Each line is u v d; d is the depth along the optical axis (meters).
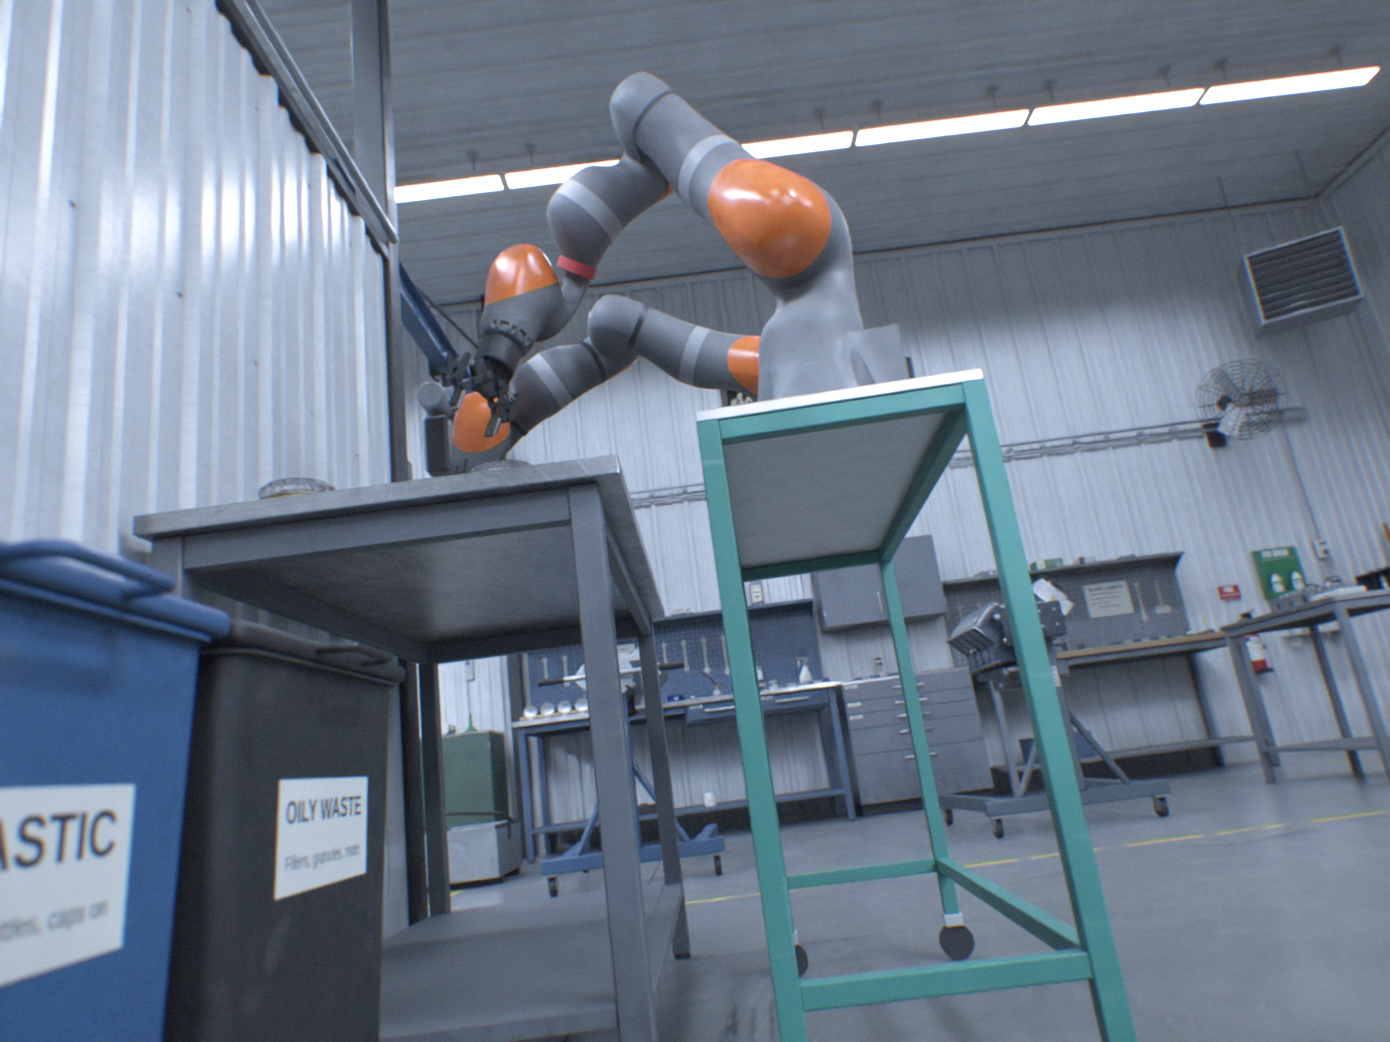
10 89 1.158
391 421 2.589
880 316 7.499
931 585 6.588
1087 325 7.445
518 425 2.130
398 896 2.193
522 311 1.590
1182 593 6.844
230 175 1.773
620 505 1.422
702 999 1.825
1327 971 1.491
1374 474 7.079
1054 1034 1.356
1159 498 7.039
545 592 1.981
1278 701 6.646
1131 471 7.121
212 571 1.308
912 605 6.553
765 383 1.354
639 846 3.846
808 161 6.382
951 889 1.907
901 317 7.502
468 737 6.223
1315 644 4.941
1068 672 6.002
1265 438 7.166
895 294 7.558
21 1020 0.487
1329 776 4.724
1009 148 6.500
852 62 5.513
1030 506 7.062
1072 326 7.452
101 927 0.556
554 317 1.658
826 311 1.338
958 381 1.167
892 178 6.701
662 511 7.104
